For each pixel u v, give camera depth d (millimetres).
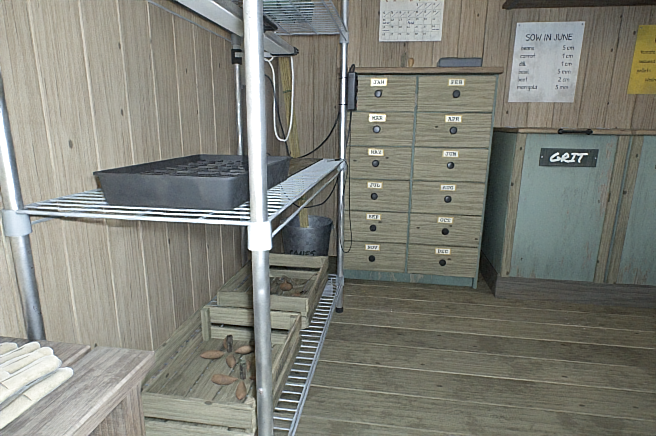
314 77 2119
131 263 981
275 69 2083
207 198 626
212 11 830
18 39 661
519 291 1782
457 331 1510
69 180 780
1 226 648
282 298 1188
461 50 1987
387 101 1746
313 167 1249
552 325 1564
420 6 1951
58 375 482
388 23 1988
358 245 1916
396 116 1755
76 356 553
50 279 747
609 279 1673
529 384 1209
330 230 2081
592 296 1741
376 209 1863
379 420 1056
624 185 1587
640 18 1849
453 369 1278
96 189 813
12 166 612
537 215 1668
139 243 1009
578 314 1658
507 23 1932
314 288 1268
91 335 858
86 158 821
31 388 454
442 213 1825
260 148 543
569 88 1955
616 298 1728
